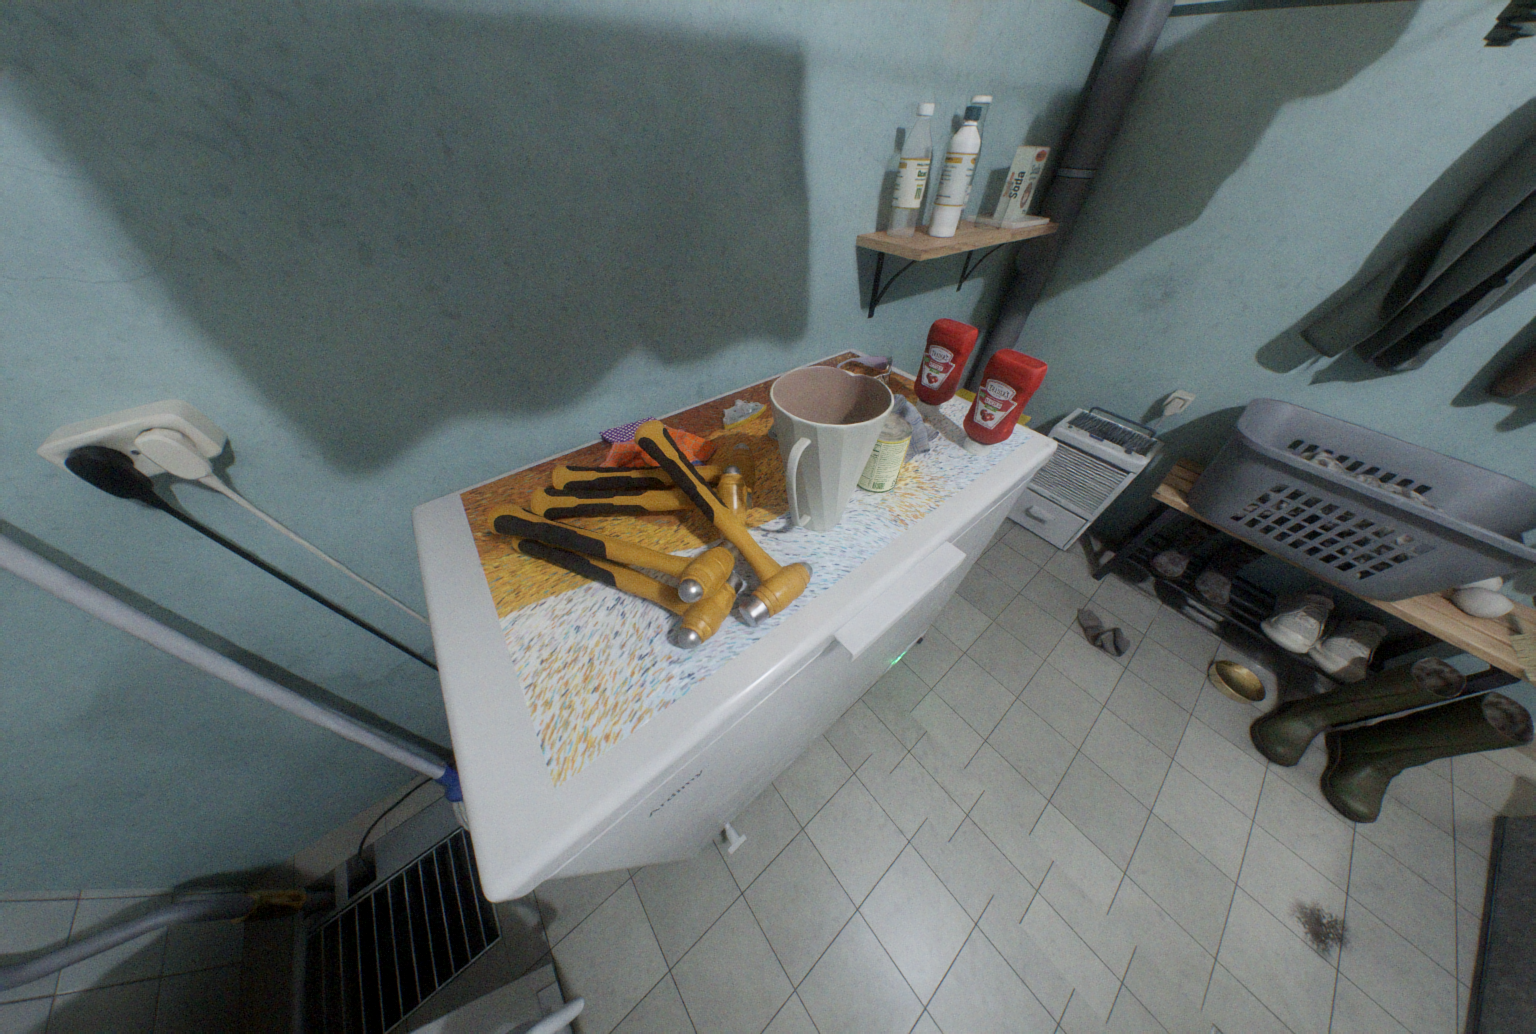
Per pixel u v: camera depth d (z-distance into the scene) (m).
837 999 0.766
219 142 0.337
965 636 1.337
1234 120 0.954
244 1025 0.703
